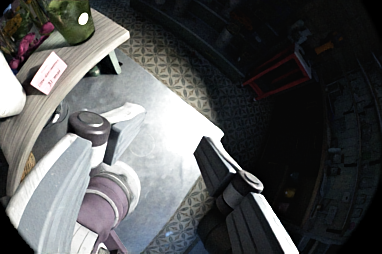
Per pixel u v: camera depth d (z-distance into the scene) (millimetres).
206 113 1276
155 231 287
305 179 812
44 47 165
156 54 1257
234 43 1312
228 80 1486
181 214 951
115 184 211
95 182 189
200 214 1000
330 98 794
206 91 1340
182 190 351
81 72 201
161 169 349
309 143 803
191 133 405
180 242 855
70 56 190
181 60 1336
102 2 1195
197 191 1055
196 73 1356
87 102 321
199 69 1383
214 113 1307
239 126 1376
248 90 1567
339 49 701
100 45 219
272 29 1064
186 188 356
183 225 922
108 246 146
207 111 1285
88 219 104
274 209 753
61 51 183
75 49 197
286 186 852
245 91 1542
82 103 314
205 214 1014
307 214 419
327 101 824
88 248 56
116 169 271
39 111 146
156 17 1297
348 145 515
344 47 617
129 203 212
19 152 102
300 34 894
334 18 510
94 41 216
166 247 799
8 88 68
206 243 719
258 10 840
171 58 1302
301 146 877
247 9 1064
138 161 334
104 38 225
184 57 1359
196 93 1294
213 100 1341
